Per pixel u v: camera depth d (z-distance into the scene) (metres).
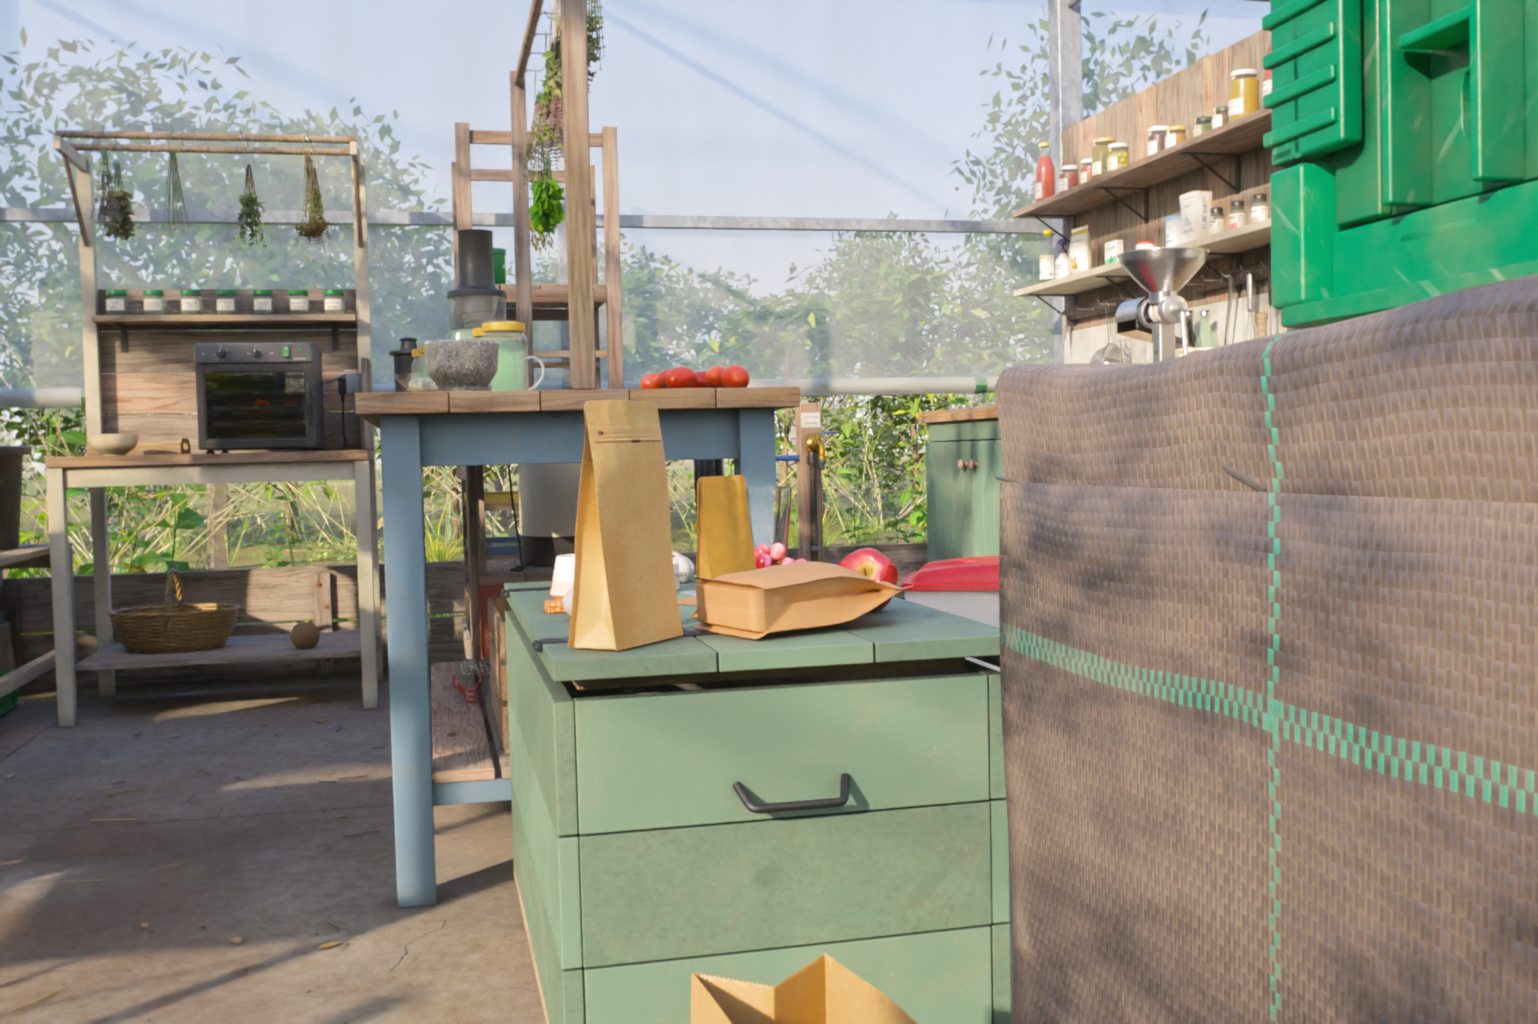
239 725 4.194
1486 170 0.234
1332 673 0.189
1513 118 0.235
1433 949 0.170
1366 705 0.182
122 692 4.850
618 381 4.542
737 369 2.589
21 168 9.384
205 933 2.336
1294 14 0.282
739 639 1.591
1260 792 0.206
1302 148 0.282
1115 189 4.893
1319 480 0.191
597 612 1.537
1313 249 0.285
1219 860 0.218
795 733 1.534
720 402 2.509
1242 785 0.211
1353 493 0.185
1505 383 0.155
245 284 10.513
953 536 5.187
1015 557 0.290
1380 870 0.180
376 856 2.775
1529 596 0.154
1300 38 0.279
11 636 4.855
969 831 1.586
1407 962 0.175
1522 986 0.156
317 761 3.668
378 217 5.100
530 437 2.490
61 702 4.216
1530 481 0.154
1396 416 0.174
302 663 5.119
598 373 5.130
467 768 2.486
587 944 1.490
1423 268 0.257
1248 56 4.280
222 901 2.506
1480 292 0.159
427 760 2.449
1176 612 0.228
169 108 9.825
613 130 4.507
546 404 2.436
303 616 5.114
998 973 1.603
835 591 1.642
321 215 5.053
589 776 1.483
